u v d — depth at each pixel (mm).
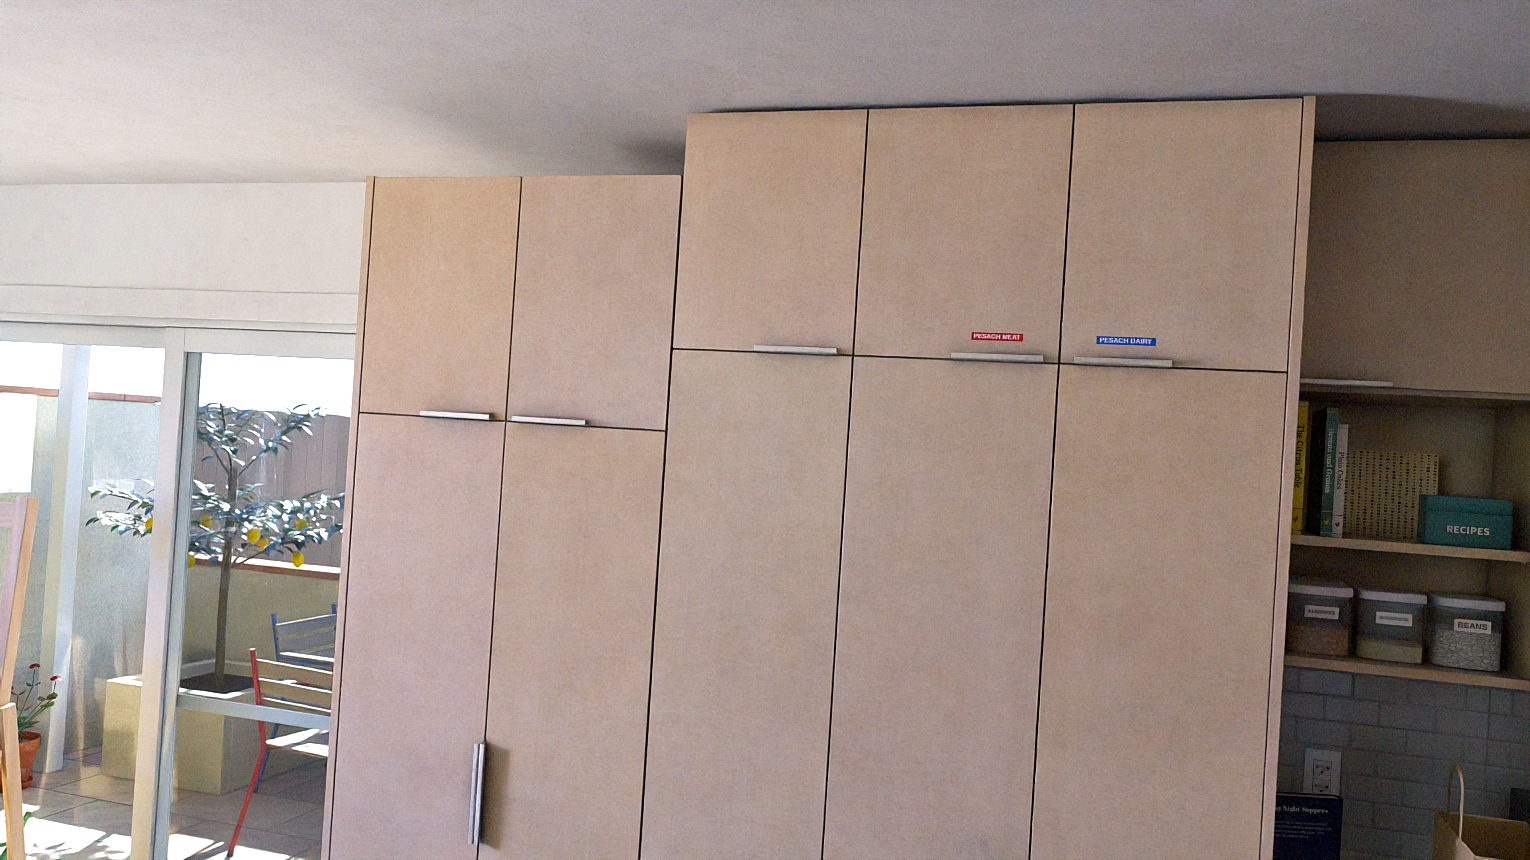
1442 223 2148
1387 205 2176
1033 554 2072
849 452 2175
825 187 2204
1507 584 2257
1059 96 2084
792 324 2215
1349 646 2395
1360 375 2181
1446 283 2144
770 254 2231
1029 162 2094
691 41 1916
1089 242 2060
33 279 3558
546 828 2332
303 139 2767
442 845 2399
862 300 2176
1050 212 2081
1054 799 2049
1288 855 2364
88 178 3417
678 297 2284
